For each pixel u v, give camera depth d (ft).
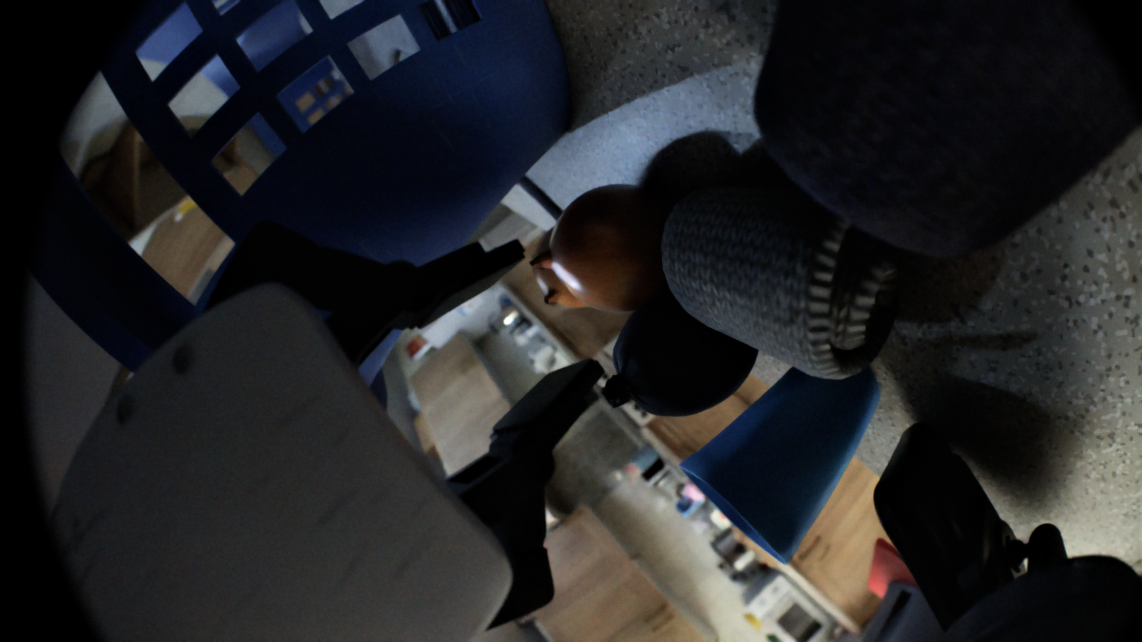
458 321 9.791
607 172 0.686
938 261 0.250
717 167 0.440
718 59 0.290
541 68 0.436
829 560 3.956
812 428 0.412
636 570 5.434
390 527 0.178
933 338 0.311
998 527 0.198
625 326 0.652
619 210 0.515
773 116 0.168
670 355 0.559
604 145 0.612
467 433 7.935
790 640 3.824
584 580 5.553
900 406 0.437
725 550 5.239
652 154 0.528
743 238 0.318
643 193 0.541
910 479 0.271
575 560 5.801
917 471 0.285
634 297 0.580
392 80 0.294
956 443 0.351
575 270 0.556
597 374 0.397
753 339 0.371
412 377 9.537
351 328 0.216
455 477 0.315
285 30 0.534
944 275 0.252
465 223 0.554
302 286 0.214
